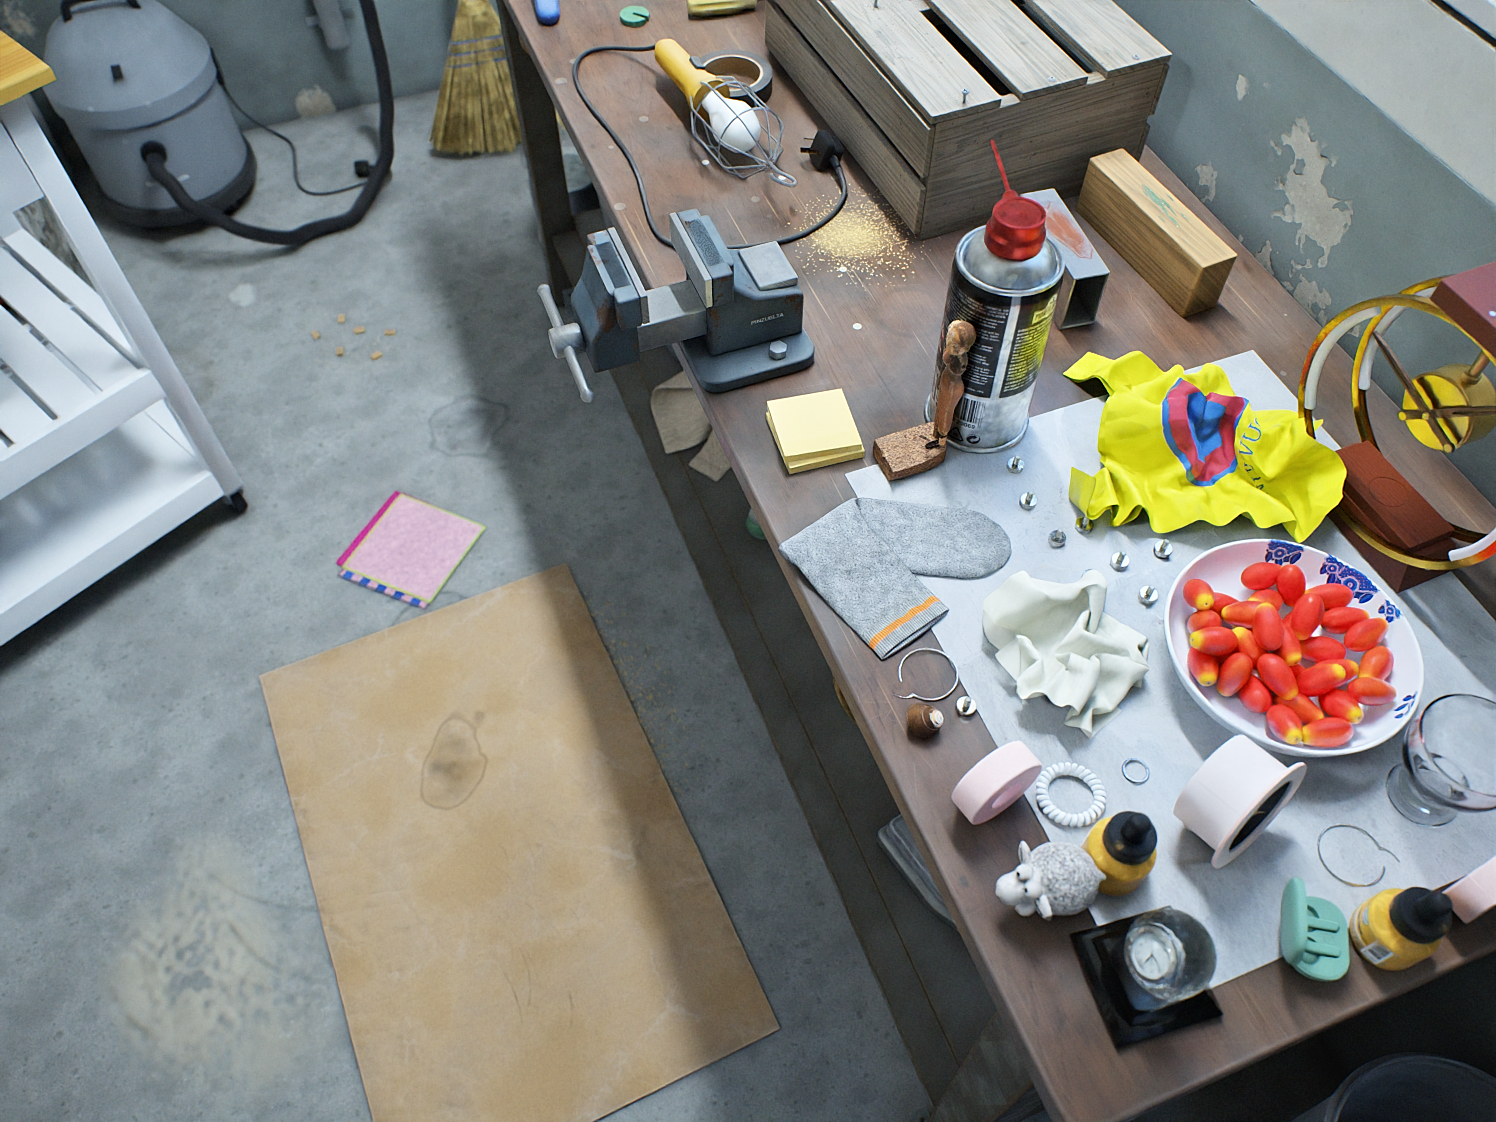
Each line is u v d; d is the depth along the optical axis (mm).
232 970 1688
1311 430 1056
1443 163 1019
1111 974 811
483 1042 1625
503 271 2575
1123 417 1072
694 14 1551
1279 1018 809
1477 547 916
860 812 1620
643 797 1840
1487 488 1078
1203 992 801
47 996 1666
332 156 2819
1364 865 872
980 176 1252
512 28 1977
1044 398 1153
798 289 1141
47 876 1770
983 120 1192
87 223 1623
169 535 2149
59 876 1770
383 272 2573
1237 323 1216
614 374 2113
